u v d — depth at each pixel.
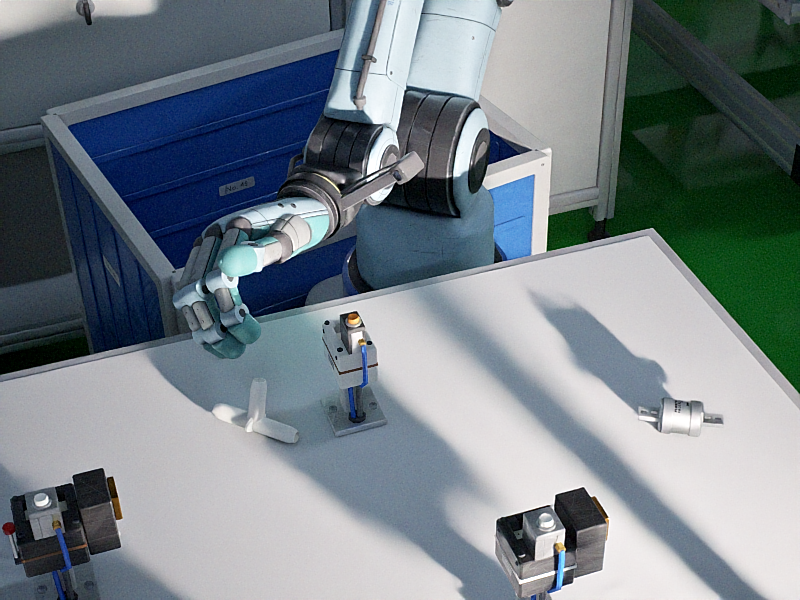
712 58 2.953
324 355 1.169
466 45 1.480
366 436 1.087
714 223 2.855
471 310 1.214
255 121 2.096
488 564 0.977
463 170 1.449
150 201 2.076
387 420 1.101
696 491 1.030
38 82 2.063
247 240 1.109
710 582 0.959
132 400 1.128
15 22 1.997
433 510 1.021
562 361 1.155
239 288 1.651
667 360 1.152
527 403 1.113
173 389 1.138
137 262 1.685
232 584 0.968
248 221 1.120
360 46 1.265
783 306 2.625
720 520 1.006
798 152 2.662
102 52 2.069
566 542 0.866
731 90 2.861
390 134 1.275
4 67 2.032
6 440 1.093
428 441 1.080
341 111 1.270
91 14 2.028
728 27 3.574
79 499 0.906
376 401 1.111
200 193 2.116
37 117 2.096
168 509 1.028
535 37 2.463
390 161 1.274
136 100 1.967
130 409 1.119
